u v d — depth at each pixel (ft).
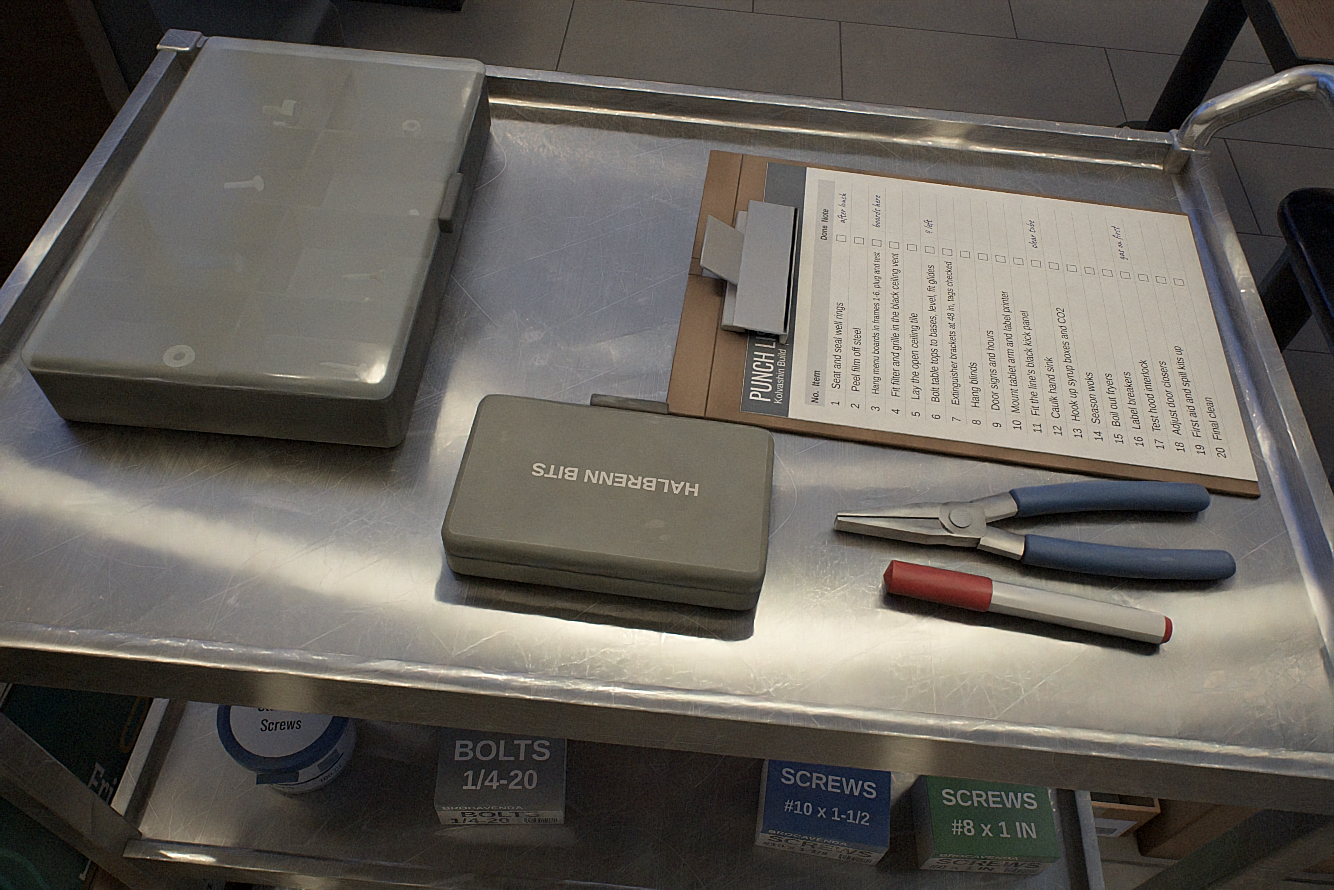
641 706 1.445
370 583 1.600
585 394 1.852
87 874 2.813
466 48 7.276
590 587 1.593
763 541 1.564
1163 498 1.738
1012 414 1.868
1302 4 3.415
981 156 2.339
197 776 2.520
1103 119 7.224
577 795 2.548
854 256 2.095
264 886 3.378
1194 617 1.652
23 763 1.934
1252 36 8.001
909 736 1.444
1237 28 6.197
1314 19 3.362
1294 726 1.549
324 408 1.669
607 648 1.558
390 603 1.582
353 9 7.483
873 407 1.858
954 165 2.313
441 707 1.492
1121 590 1.674
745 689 1.532
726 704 1.454
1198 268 2.136
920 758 1.502
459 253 2.049
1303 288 4.287
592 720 1.486
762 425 1.823
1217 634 1.636
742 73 7.295
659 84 2.330
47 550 1.601
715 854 2.483
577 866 2.448
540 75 2.323
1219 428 1.877
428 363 1.874
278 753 2.334
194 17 4.693
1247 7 3.554
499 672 1.462
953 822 2.416
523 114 2.330
